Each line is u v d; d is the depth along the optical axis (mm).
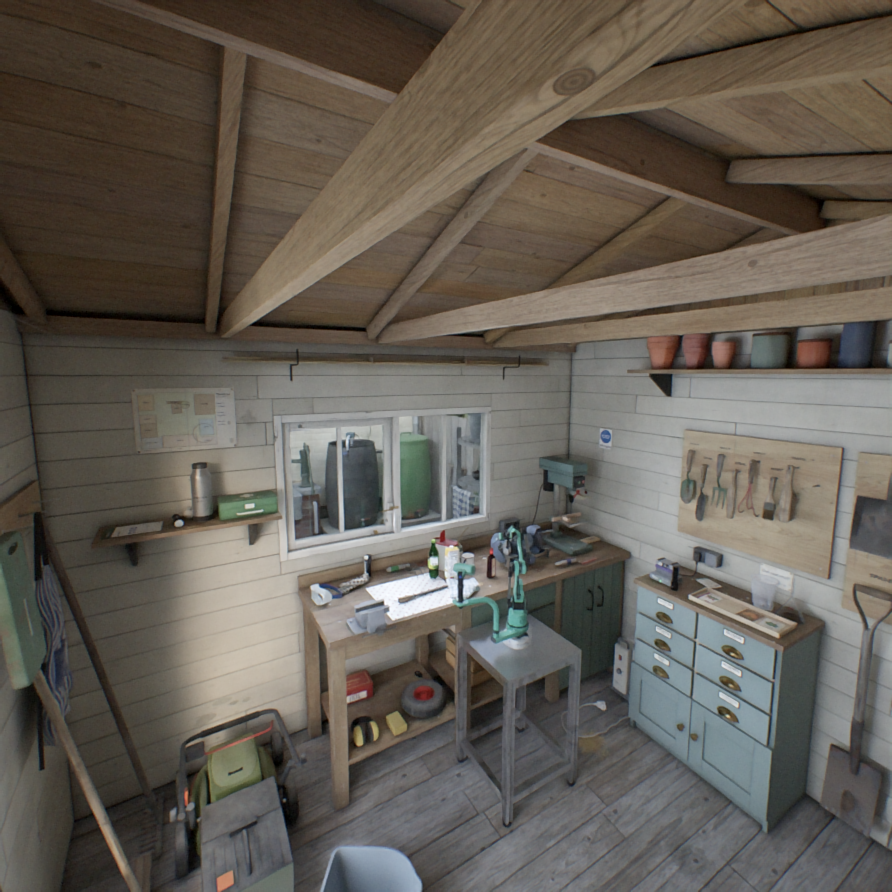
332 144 1319
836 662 2169
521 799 2276
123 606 2169
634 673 2672
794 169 1474
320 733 2669
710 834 2121
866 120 1107
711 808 2244
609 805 2251
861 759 2118
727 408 2513
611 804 2255
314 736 2652
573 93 273
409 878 1727
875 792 2008
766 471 2348
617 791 2324
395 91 1004
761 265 899
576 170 1602
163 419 2164
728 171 1643
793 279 855
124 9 785
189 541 2280
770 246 884
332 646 2074
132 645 2206
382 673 2873
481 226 1836
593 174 1638
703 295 1000
